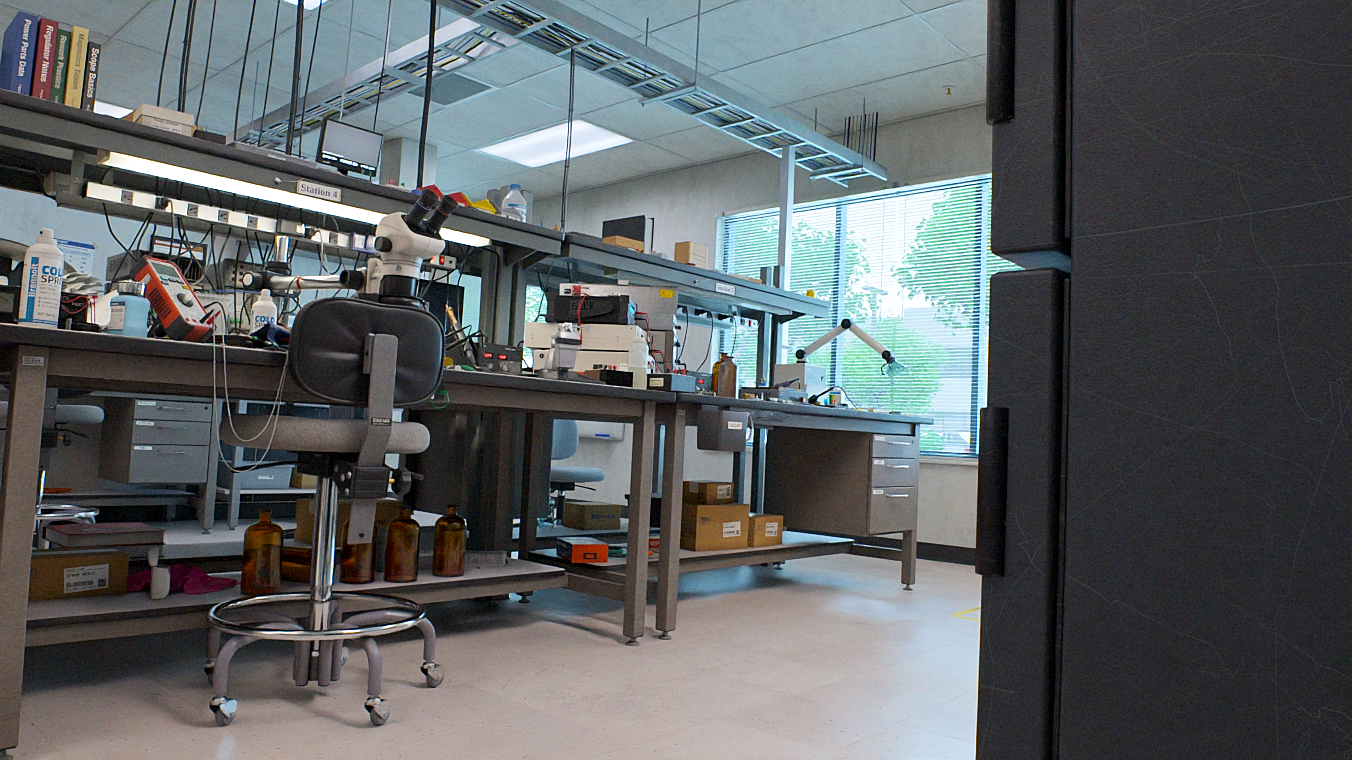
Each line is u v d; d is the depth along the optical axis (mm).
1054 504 307
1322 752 247
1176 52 288
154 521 5334
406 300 2322
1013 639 311
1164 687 276
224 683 1883
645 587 2872
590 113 5879
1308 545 254
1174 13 290
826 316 4684
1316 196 259
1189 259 281
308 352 1934
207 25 4766
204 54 5160
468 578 2774
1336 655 247
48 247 1692
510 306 3584
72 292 1782
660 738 1982
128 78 5574
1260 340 266
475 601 3438
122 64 5347
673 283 3861
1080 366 302
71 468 5023
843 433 4027
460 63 4153
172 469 4773
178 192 2713
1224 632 266
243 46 5029
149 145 2306
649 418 2893
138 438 4650
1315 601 251
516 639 2852
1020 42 327
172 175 2405
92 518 4048
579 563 3250
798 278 6205
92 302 2226
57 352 1694
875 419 3857
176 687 2145
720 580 4246
